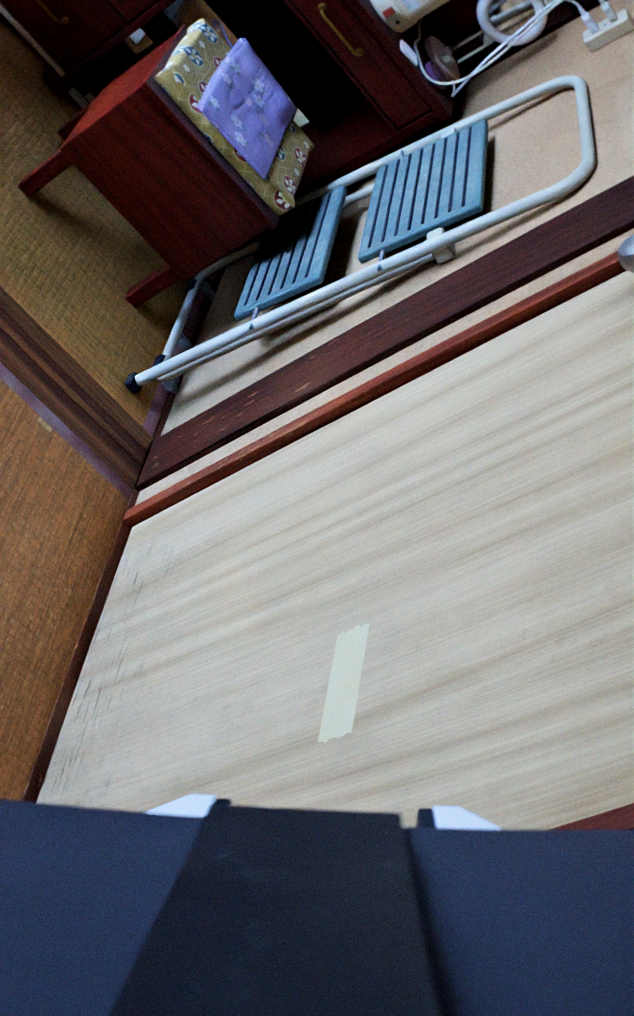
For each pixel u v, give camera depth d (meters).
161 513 1.896
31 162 2.106
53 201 2.115
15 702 1.607
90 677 1.686
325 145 2.427
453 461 1.455
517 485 1.337
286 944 0.056
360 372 1.766
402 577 1.364
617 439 1.272
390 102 2.160
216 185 1.981
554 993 0.058
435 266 1.845
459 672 1.191
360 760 1.197
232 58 2.027
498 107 2.040
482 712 1.130
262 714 1.360
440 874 0.075
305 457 1.708
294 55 2.520
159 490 1.950
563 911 0.069
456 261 1.809
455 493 1.407
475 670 1.177
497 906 0.070
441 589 1.302
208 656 1.519
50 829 0.080
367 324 1.831
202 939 0.056
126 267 2.218
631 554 1.139
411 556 1.380
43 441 1.858
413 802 1.106
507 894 0.072
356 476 1.581
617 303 1.448
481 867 0.077
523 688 1.115
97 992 0.056
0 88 2.114
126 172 1.987
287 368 1.913
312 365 1.860
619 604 1.105
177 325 2.214
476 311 1.661
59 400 1.925
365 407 1.692
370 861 0.072
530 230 1.693
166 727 1.470
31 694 1.636
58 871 0.072
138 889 0.070
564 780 1.003
